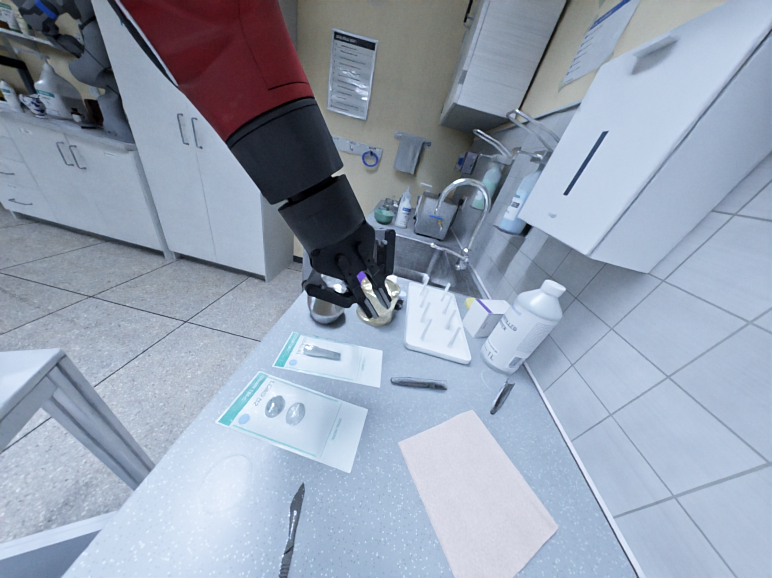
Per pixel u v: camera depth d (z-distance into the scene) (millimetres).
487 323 576
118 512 222
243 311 1685
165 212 1772
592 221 349
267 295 1902
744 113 248
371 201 2058
